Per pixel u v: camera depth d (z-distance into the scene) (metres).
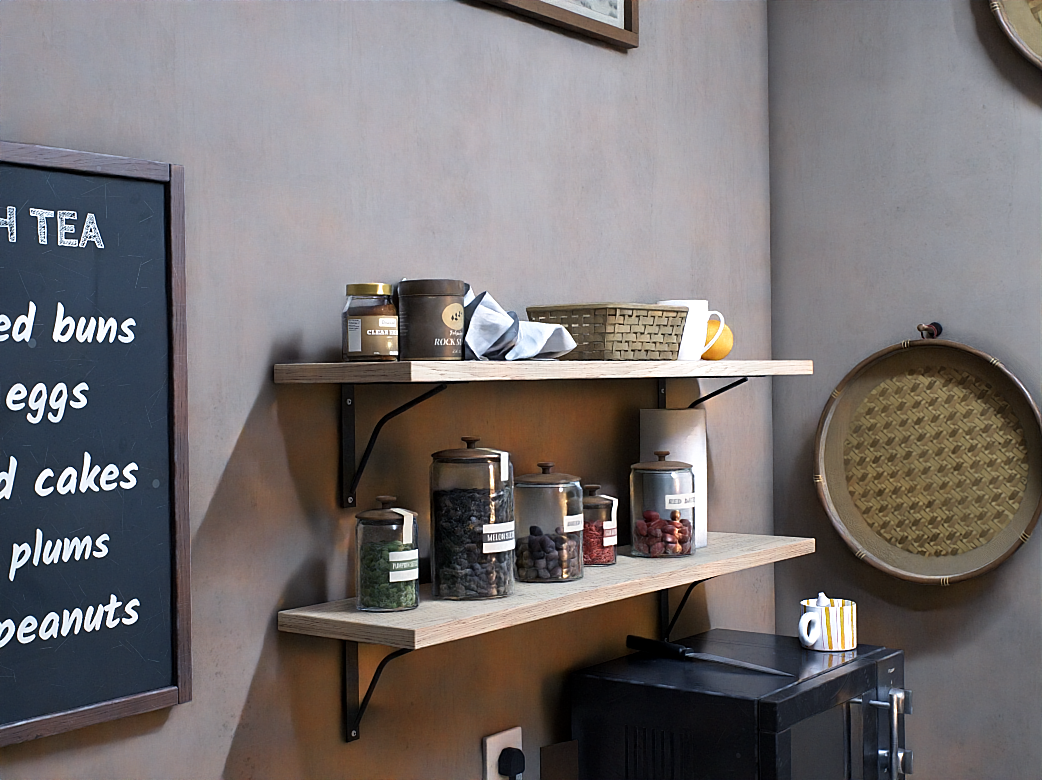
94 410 1.553
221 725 1.724
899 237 2.703
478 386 2.122
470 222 2.109
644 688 2.130
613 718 2.164
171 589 1.635
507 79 2.183
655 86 2.524
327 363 1.730
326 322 1.870
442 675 2.052
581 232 2.338
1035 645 2.561
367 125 1.934
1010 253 2.577
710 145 2.678
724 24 2.724
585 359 2.084
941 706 2.668
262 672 1.777
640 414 2.402
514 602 1.834
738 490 2.757
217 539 1.721
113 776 1.599
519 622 1.808
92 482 1.550
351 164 1.909
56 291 1.516
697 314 2.423
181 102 1.681
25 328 1.486
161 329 1.626
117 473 1.576
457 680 2.079
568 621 2.303
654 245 2.518
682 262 2.594
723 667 2.230
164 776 1.656
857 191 2.753
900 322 2.705
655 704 2.118
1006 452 2.565
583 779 2.199
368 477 1.932
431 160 2.040
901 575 2.642
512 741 2.166
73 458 1.532
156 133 1.652
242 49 1.757
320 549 1.859
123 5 1.616
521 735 2.201
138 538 1.599
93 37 1.584
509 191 2.185
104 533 1.563
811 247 2.813
